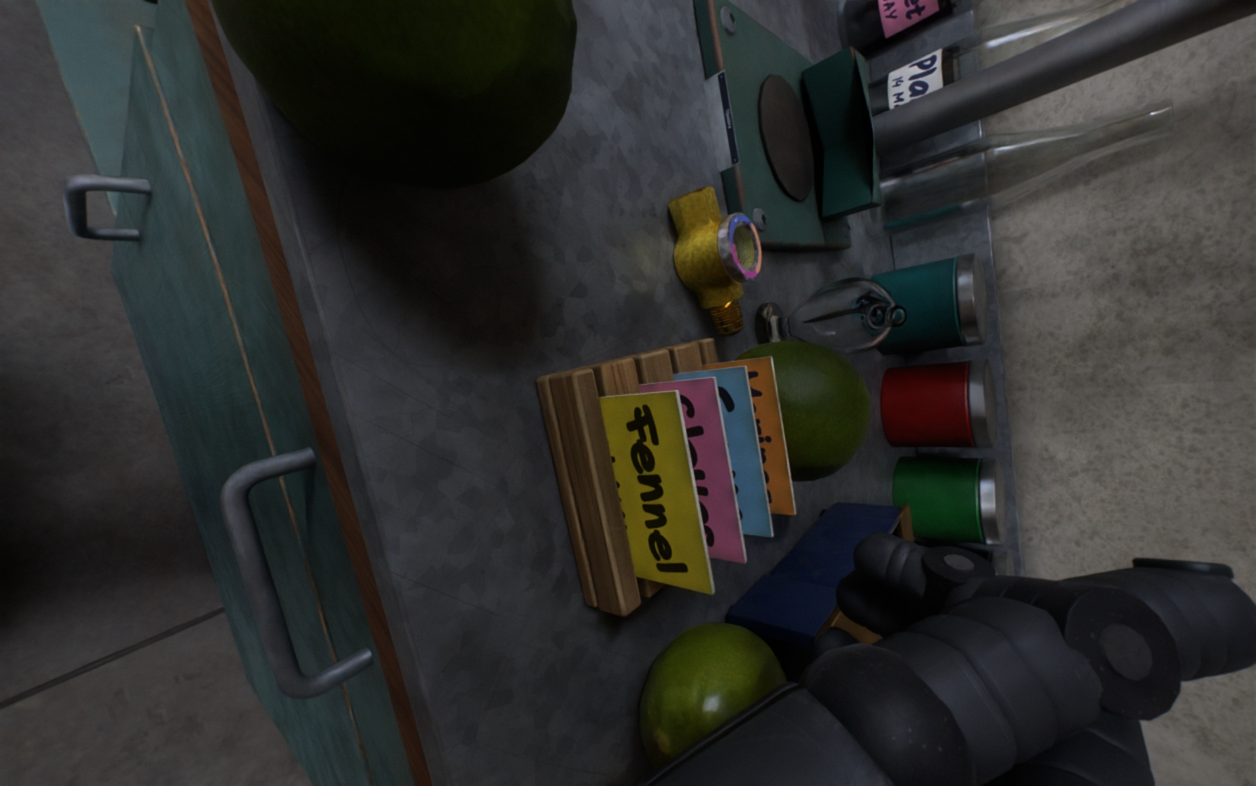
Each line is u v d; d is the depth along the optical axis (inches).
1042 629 2.72
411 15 3.43
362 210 5.44
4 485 24.50
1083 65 10.95
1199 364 17.15
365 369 5.37
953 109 12.42
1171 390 17.69
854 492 16.45
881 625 5.14
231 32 3.79
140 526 27.65
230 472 16.08
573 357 7.62
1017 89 11.65
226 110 5.60
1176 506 18.29
